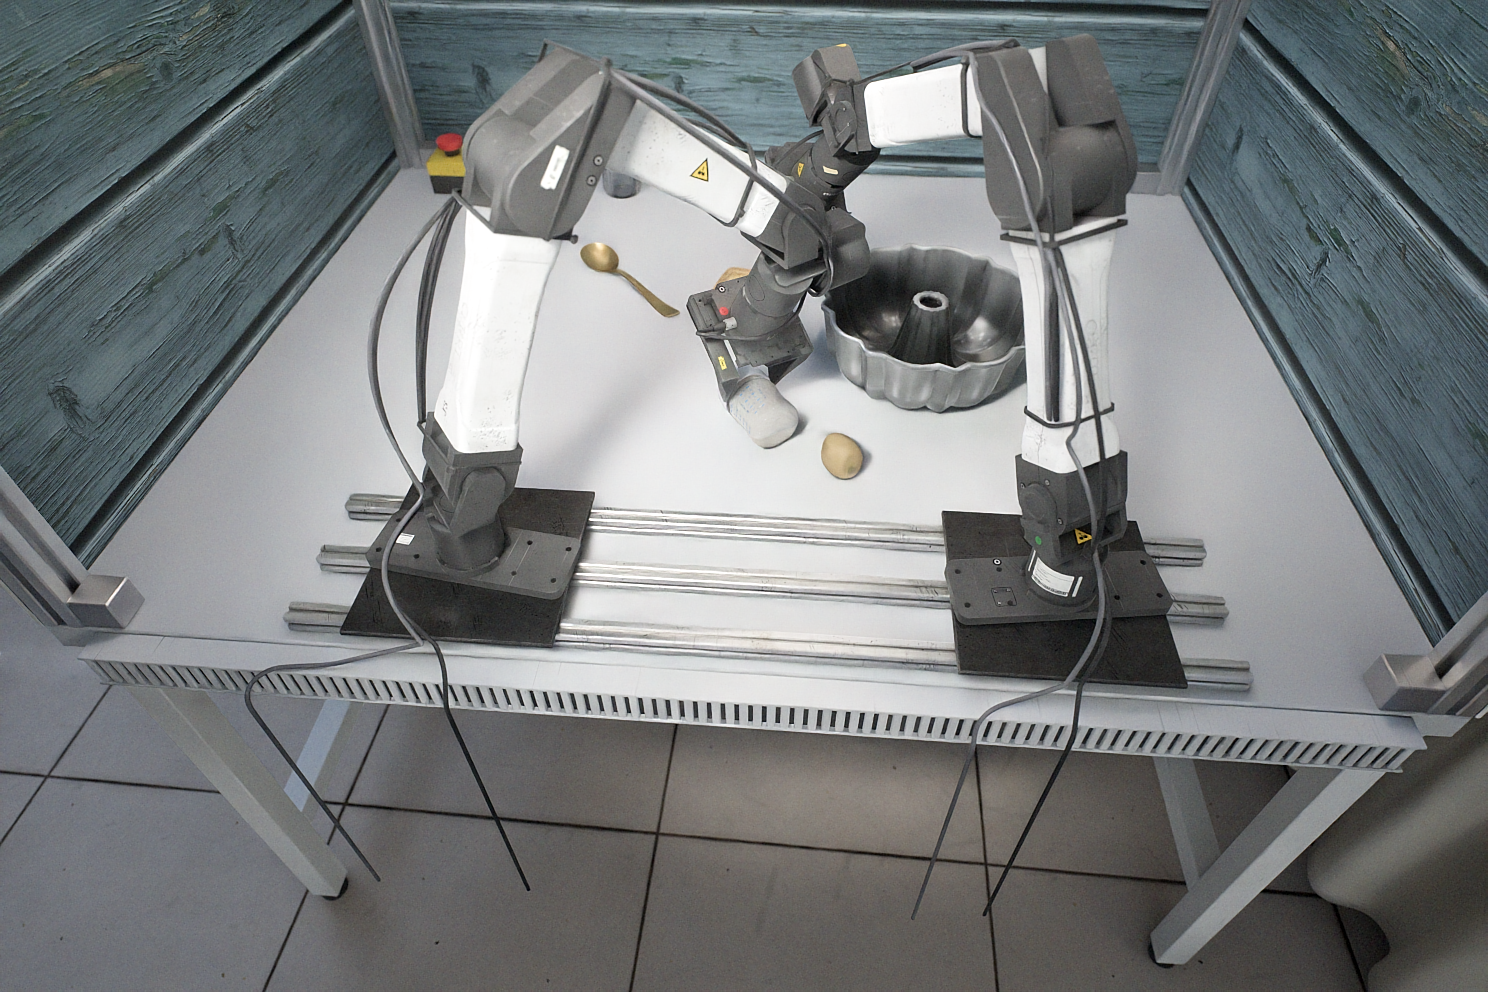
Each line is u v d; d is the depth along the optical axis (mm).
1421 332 864
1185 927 1187
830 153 904
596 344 1162
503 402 747
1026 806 1458
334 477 987
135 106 923
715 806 1458
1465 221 814
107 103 886
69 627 844
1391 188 921
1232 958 1294
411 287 1259
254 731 1556
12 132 783
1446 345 829
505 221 642
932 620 848
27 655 1668
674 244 1342
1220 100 1324
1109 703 787
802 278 851
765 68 1395
